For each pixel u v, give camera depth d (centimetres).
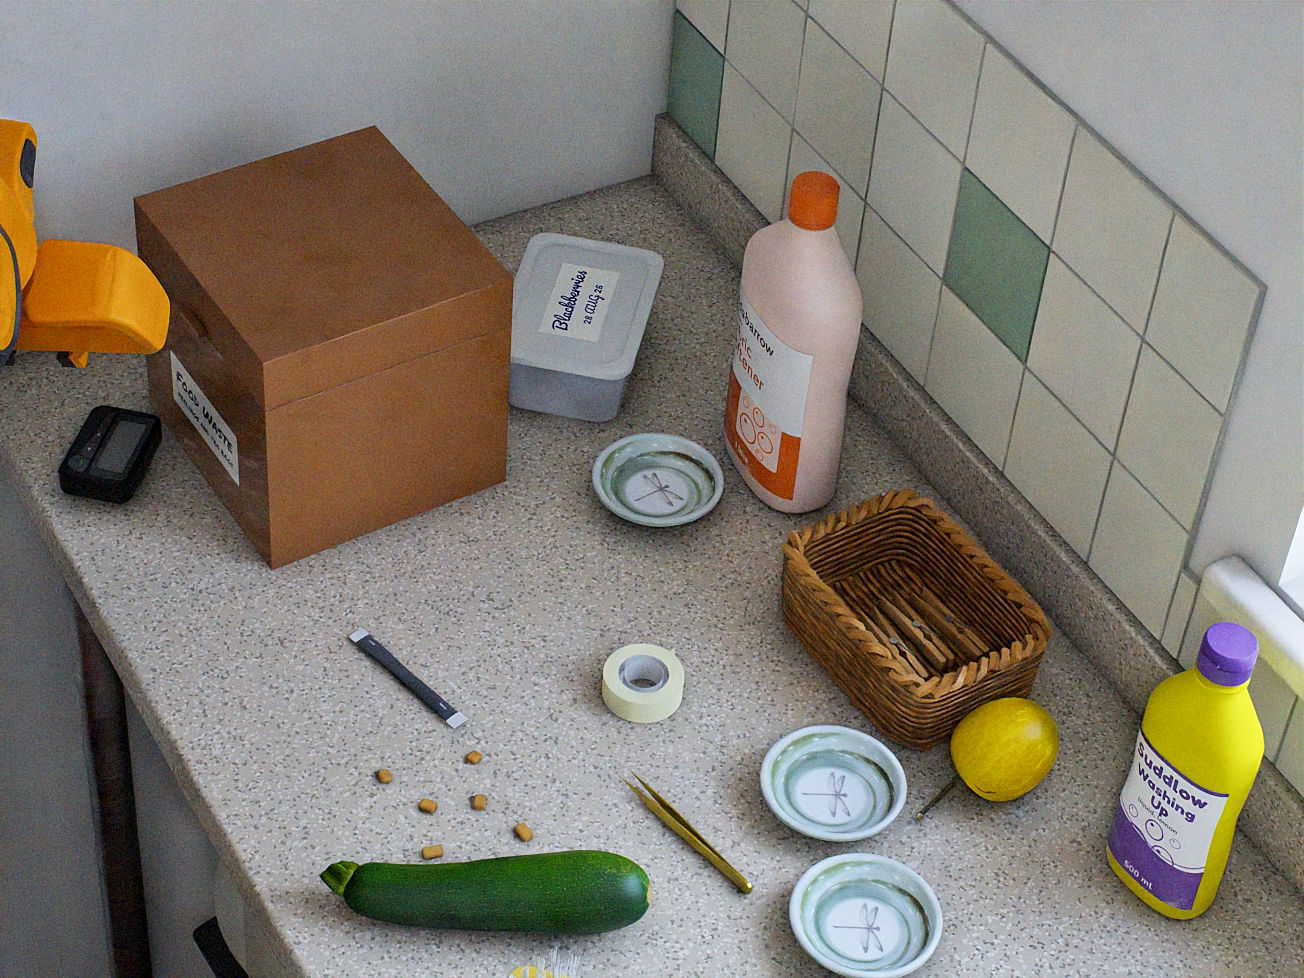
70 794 231.2
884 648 173.4
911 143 185.5
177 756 170.5
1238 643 154.8
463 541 186.8
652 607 183.6
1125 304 168.7
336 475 180.8
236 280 176.1
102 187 191.9
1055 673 182.5
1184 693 157.8
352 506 183.7
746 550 188.7
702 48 208.4
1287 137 151.3
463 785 170.2
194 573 182.0
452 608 181.8
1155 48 159.5
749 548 188.9
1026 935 165.4
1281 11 148.6
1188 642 173.7
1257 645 155.0
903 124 185.7
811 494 190.4
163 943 251.4
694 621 183.0
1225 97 155.1
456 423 184.7
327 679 175.9
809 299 179.2
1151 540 174.0
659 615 183.1
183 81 189.9
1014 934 165.3
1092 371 174.2
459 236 181.9
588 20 207.1
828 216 178.2
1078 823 172.6
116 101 187.9
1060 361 177.2
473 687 176.6
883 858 165.9
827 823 169.5
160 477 188.8
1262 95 152.1
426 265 179.2
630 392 200.3
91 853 237.6
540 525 188.7
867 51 187.0
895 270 192.5
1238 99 154.1
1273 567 164.5
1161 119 161.0
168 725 171.7
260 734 171.8
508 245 212.2
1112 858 169.1
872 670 174.3
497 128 209.0
